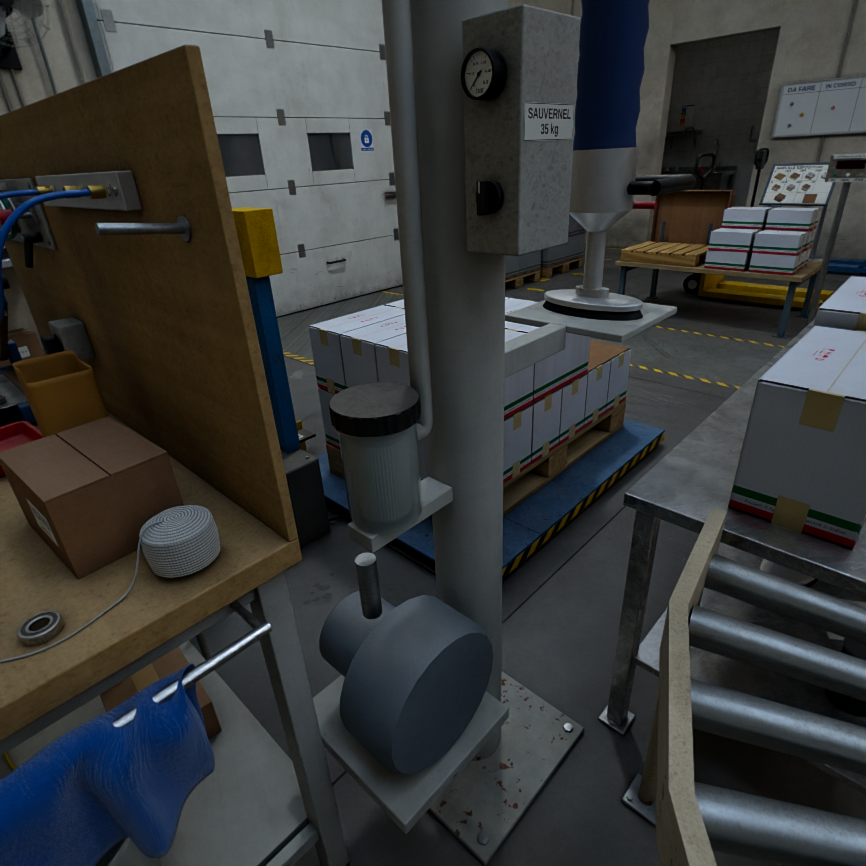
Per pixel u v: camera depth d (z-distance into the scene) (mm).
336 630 1029
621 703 1350
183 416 857
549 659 1588
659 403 3123
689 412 3000
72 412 853
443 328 841
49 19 3330
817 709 1153
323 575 1959
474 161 692
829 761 628
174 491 765
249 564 707
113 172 652
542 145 670
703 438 1280
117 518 714
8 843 509
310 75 4853
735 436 1282
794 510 950
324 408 2281
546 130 667
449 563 1057
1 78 3462
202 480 904
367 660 901
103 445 767
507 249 705
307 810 1042
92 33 3665
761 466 962
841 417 851
